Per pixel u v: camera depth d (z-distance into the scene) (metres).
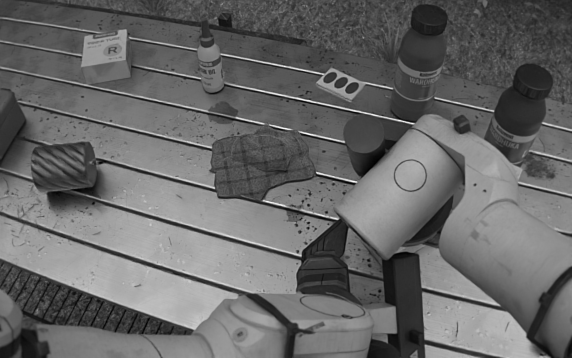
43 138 0.924
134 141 0.915
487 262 0.354
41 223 0.814
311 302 0.395
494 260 0.350
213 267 0.766
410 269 0.524
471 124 0.925
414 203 0.438
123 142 0.914
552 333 0.304
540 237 0.339
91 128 0.936
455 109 0.948
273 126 0.931
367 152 0.451
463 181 0.468
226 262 0.771
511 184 0.393
